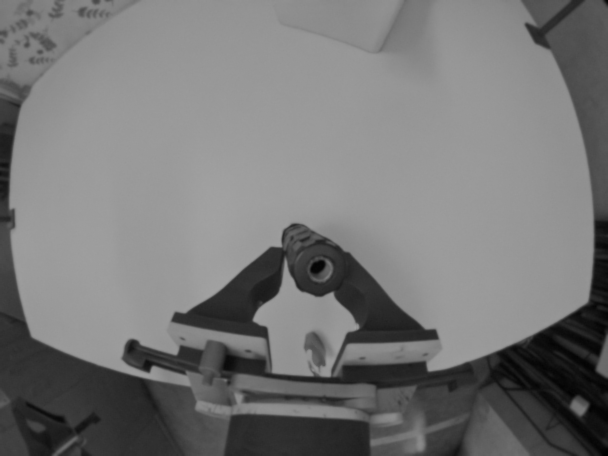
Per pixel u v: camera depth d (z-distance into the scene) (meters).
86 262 0.349
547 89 0.256
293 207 0.310
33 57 0.274
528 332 0.282
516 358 0.839
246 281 0.126
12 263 1.415
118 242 0.338
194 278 0.327
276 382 0.074
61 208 0.354
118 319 0.346
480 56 0.272
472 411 1.038
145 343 0.342
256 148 0.311
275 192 0.311
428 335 0.090
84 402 0.713
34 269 0.377
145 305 0.338
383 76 0.292
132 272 0.338
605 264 0.421
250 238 0.317
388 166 0.297
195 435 1.231
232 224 0.318
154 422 1.161
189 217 0.324
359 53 0.293
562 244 0.269
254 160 0.312
